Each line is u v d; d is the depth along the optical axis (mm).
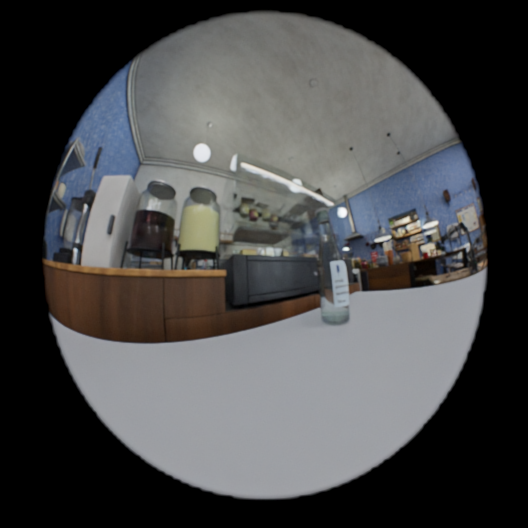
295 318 273
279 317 416
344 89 1083
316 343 153
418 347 68
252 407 66
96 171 704
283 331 208
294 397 72
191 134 1815
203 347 156
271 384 90
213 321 312
